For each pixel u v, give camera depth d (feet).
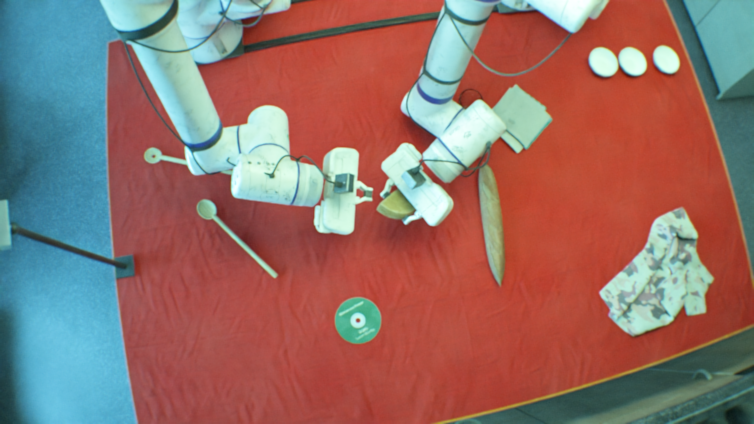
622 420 4.520
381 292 4.788
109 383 7.136
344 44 5.331
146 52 3.111
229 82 5.242
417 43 5.335
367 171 5.034
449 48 3.872
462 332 4.707
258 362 4.643
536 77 5.259
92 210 7.725
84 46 8.385
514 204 4.966
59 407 7.020
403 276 4.820
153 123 5.149
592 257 4.853
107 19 8.500
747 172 7.884
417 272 4.828
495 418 6.273
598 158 5.070
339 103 5.186
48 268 7.512
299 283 4.804
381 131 5.122
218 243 4.881
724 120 8.093
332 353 4.666
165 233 4.900
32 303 7.381
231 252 4.863
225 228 4.858
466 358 4.655
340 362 4.648
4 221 2.888
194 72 3.513
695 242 4.873
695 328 4.685
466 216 4.941
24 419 6.946
